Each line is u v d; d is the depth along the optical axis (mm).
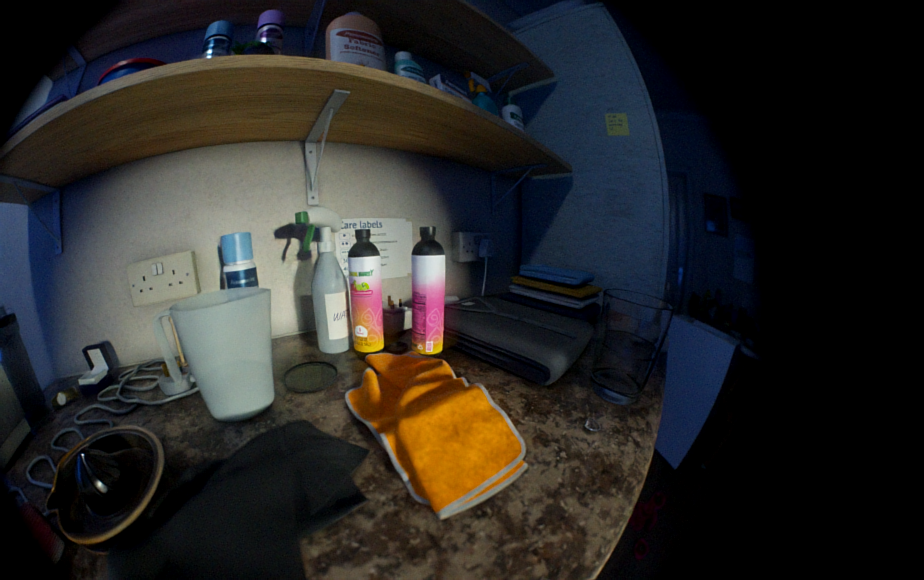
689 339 517
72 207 247
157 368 369
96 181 263
